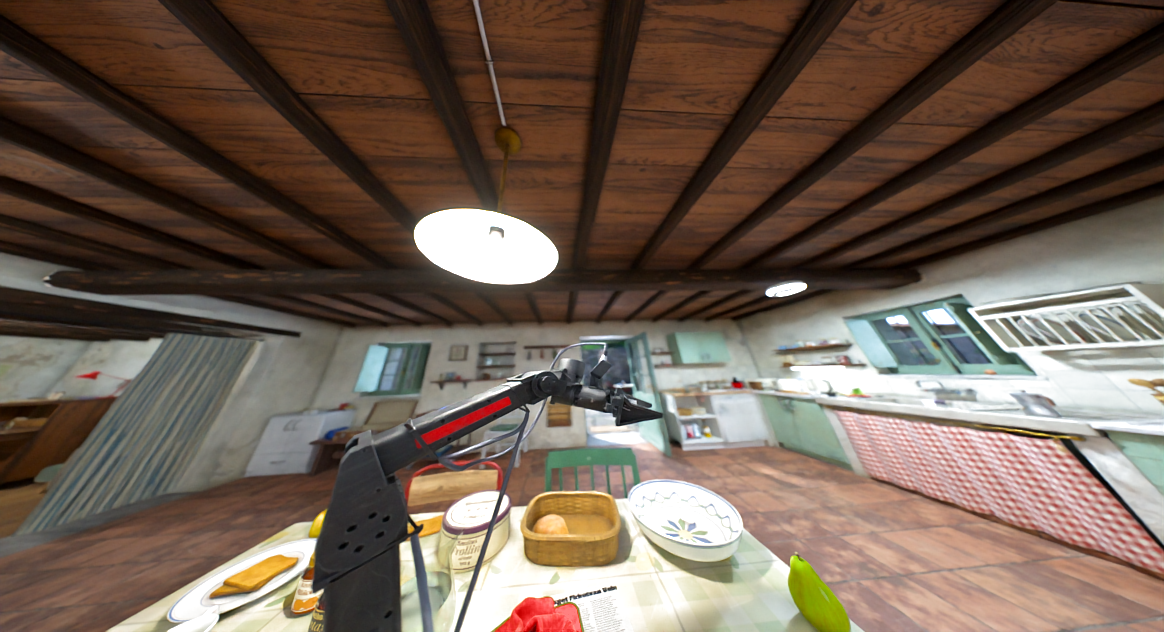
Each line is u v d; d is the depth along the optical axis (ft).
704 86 2.132
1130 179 3.444
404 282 5.102
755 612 1.184
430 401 9.787
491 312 9.653
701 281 5.587
